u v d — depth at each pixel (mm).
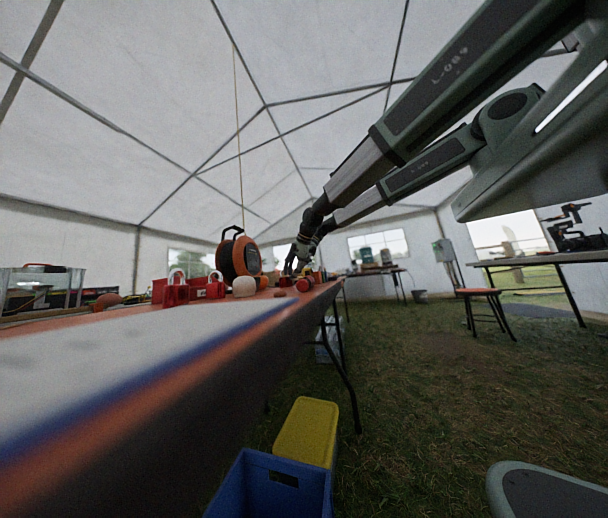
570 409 753
